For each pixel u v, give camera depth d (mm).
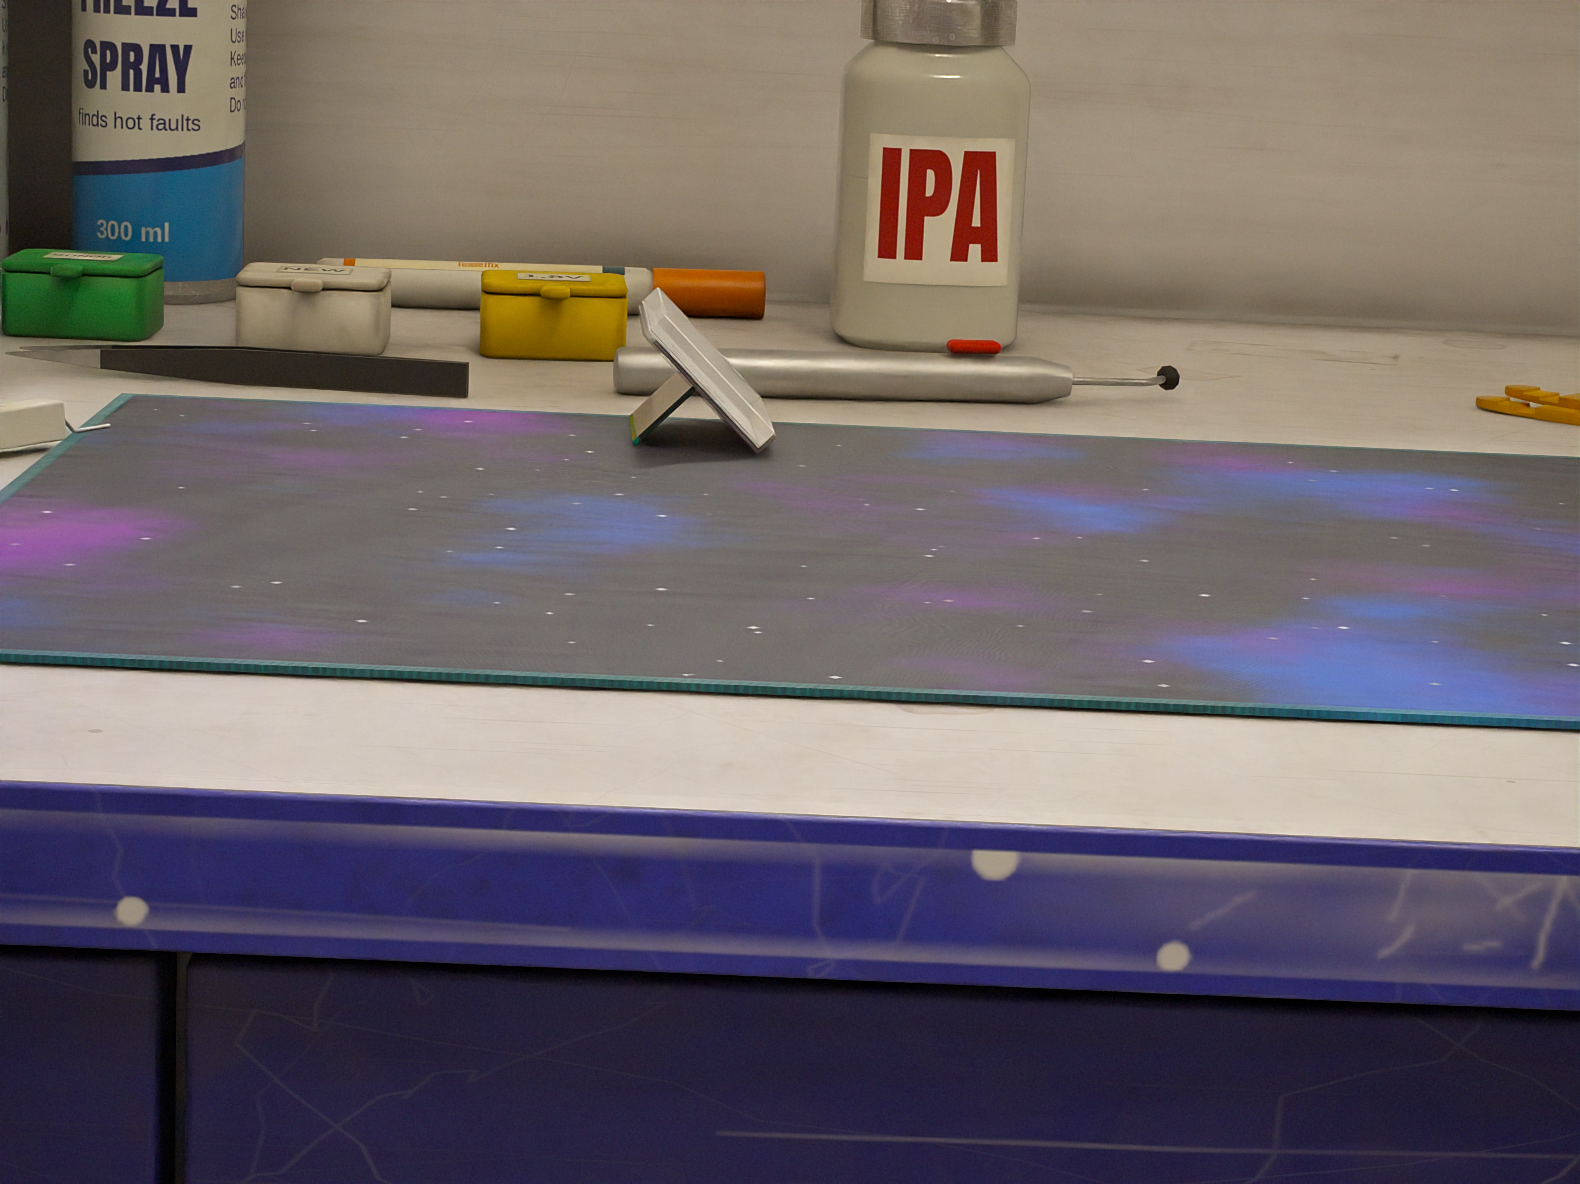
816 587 657
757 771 531
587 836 508
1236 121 1082
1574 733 579
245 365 878
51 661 576
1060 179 1086
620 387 888
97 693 561
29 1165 525
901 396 899
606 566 668
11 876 509
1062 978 512
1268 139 1083
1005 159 982
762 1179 525
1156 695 583
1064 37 1077
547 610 627
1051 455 816
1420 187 1087
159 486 728
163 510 703
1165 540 719
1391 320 1095
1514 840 512
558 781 521
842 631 621
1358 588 679
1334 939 511
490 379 907
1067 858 508
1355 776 544
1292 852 508
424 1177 525
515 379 908
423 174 1086
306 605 622
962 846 508
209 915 510
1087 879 509
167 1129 533
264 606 620
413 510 714
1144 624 638
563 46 1077
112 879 509
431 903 510
